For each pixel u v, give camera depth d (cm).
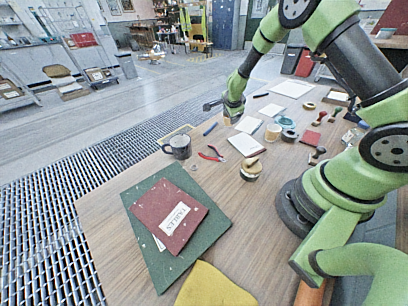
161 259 31.0
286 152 56.3
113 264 33.2
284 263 31.9
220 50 654.9
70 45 313.4
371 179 20.9
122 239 36.8
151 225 34.1
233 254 33.5
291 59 354.5
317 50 21.9
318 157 50.2
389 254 9.0
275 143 60.3
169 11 788.9
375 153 19.6
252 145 58.9
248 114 78.0
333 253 15.4
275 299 28.0
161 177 46.7
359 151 21.2
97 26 464.0
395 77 17.1
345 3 17.2
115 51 482.0
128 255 34.3
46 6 378.5
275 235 35.9
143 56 475.0
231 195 44.2
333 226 23.8
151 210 36.7
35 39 385.8
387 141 18.1
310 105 81.0
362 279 26.9
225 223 35.7
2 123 259.7
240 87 37.9
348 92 21.0
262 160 53.9
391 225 28.5
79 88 329.6
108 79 362.3
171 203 37.8
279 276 30.4
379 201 23.8
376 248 10.4
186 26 552.3
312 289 25.5
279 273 30.7
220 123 72.9
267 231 36.6
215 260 32.8
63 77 307.1
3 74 349.8
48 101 322.4
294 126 65.2
